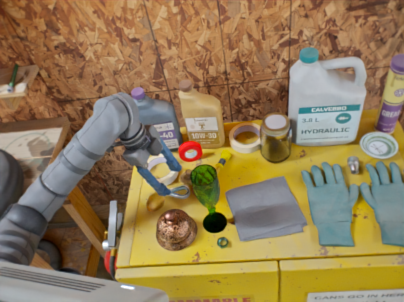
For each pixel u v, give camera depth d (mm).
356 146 1066
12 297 295
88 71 1226
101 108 801
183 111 1035
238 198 999
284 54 1167
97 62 1199
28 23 1099
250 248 909
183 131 1207
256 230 929
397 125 1095
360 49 1150
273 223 935
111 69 1219
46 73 1234
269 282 918
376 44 1136
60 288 311
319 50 1154
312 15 1068
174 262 914
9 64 1210
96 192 1747
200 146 1089
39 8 1063
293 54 1166
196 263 912
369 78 1232
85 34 1124
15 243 739
